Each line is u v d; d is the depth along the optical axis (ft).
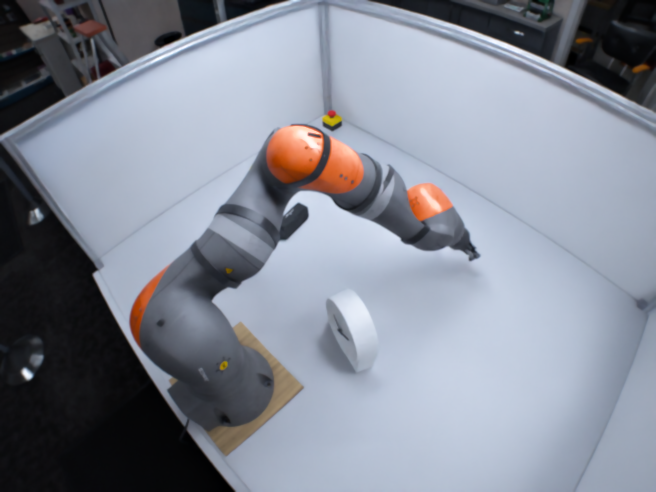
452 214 2.887
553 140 3.359
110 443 4.786
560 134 3.255
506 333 3.407
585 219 3.568
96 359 5.727
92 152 3.373
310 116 5.648
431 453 2.759
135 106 3.475
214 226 2.177
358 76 4.891
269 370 3.168
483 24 8.887
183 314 2.007
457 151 4.454
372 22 4.102
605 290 3.623
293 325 3.562
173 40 7.495
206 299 2.225
